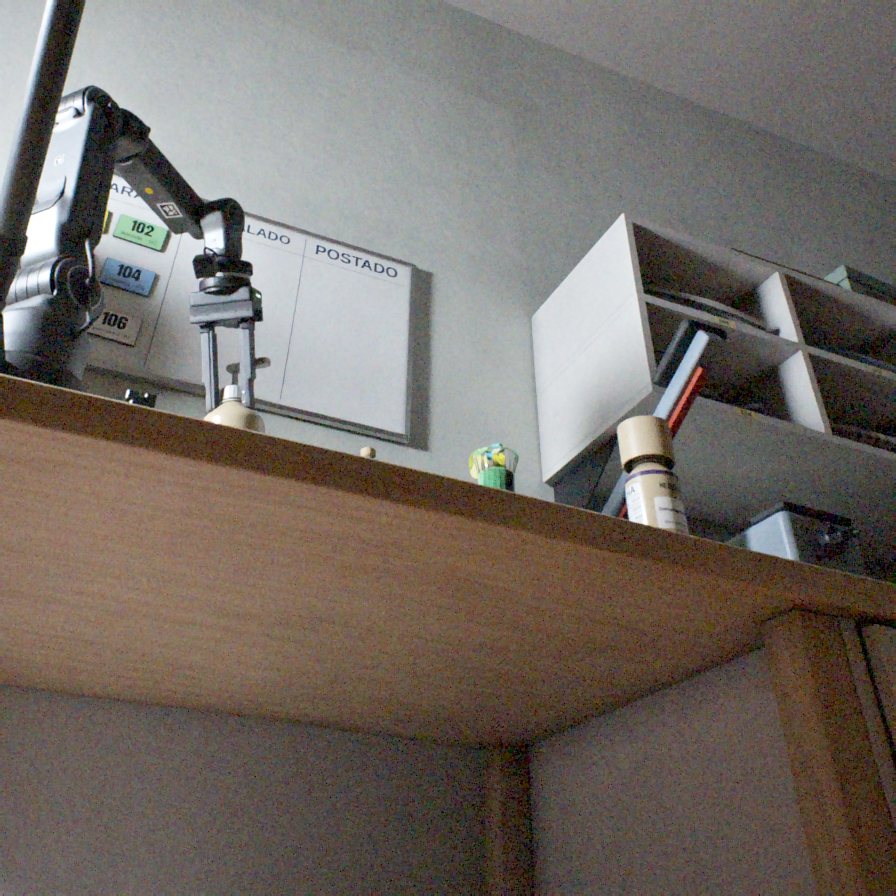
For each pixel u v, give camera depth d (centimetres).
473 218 179.6
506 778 111.8
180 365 131.9
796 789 69.2
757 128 248.8
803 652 72.0
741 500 149.5
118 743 102.6
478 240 176.4
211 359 107.2
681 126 233.1
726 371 149.3
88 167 91.0
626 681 92.1
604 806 97.7
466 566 70.3
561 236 187.6
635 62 233.7
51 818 96.2
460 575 71.8
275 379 137.1
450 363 154.9
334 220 163.5
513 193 189.4
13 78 152.1
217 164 159.7
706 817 83.3
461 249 172.9
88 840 96.4
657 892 86.7
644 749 93.9
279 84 178.9
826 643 73.1
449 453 143.8
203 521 65.3
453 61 208.4
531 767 113.3
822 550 78.3
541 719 104.9
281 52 184.8
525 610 77.4
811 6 219.6
